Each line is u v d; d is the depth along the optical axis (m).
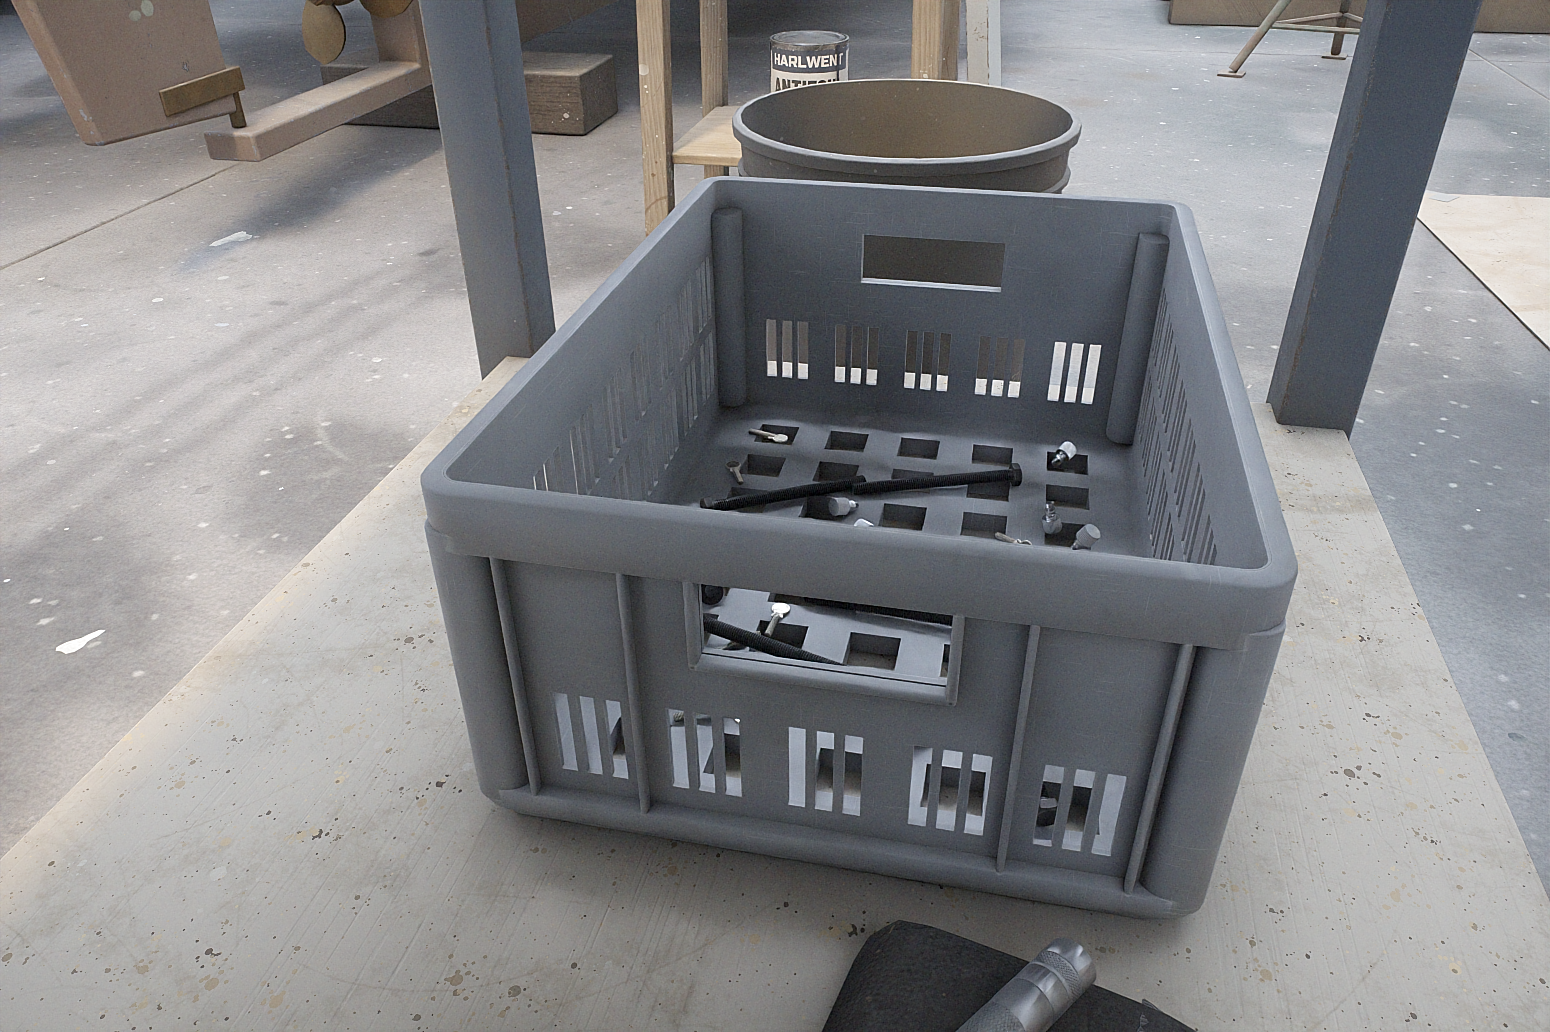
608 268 1.698
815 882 0.456
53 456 1.220
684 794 0.455
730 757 0.516
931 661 0.554
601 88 2.428
